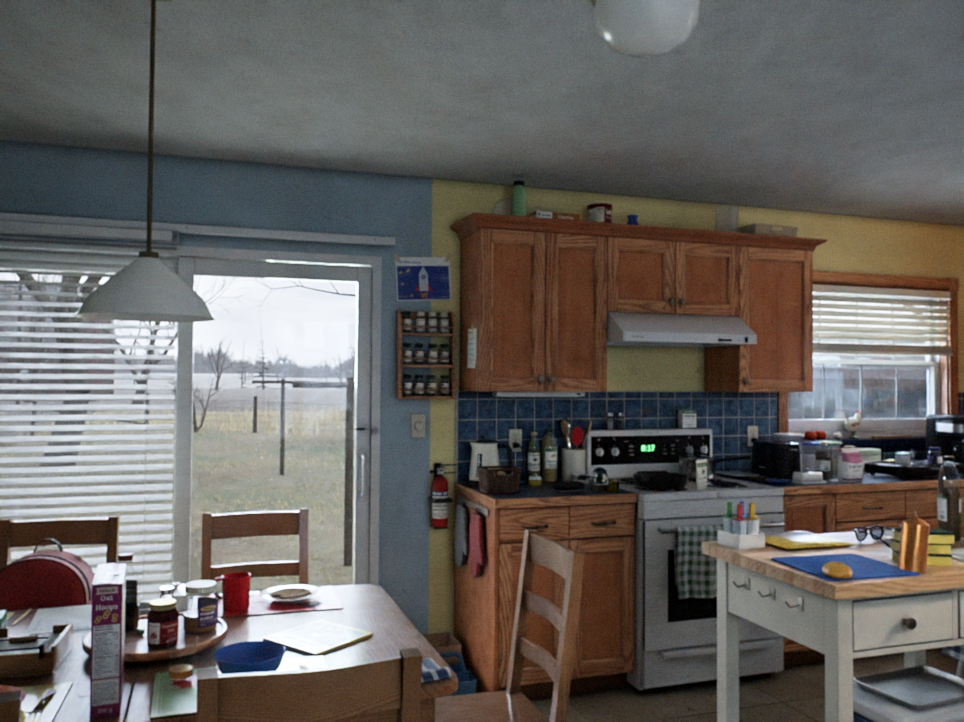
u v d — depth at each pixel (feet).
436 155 11.997
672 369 14.763
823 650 7.253
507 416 13.691
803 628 7.499
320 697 4.422
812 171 12.764
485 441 12.832
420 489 13.206
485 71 8.723
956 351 16.865
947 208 15.395
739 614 8.396
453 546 13.361
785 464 13.964
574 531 11.913
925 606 7.393
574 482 12.419
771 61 8.399
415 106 9.854
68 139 11.312
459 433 13.414
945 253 16.915
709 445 14.624
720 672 8.655
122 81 9.087
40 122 10.566
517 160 12.240
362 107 9.903
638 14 6.511
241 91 9.379
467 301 13.098
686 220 14.933
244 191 12.435
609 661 12.044
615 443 14.021
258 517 9.652
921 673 8.690
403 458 13.128
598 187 13.912
